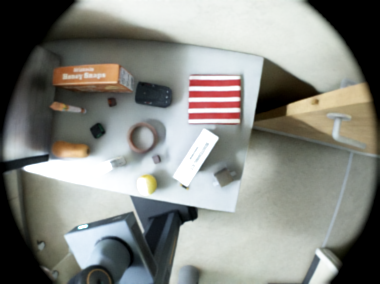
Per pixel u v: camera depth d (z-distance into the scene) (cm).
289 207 146.5
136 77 52.0
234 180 54.4
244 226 150.5
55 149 50.2
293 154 140.7
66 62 52.3
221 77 49.8
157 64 51.2
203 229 152.7
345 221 145.7
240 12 32.4
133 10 36.2
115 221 58.9
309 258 152.0
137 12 36.9
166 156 54.6
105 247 53.0
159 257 76.0
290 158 141.3
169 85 51.8
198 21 38.2
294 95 81.3
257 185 145.4
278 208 147.0
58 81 42.3
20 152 42.5
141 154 54.9
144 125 51.9
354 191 141.7
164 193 56.1
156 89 49.6
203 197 55.6
